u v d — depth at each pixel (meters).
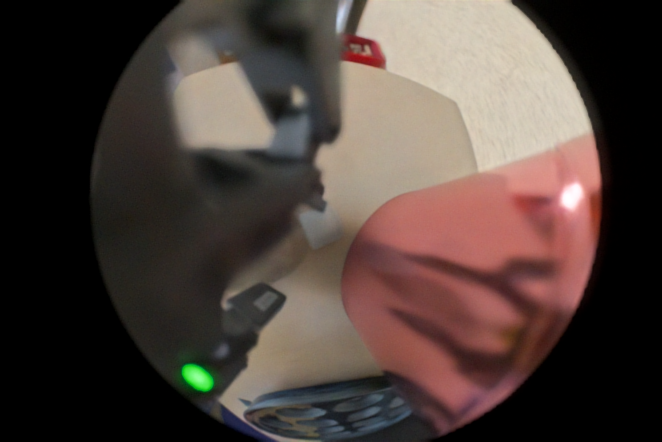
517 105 0.088
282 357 0.082
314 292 0.102
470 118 0.174
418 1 0.145
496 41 0.064
